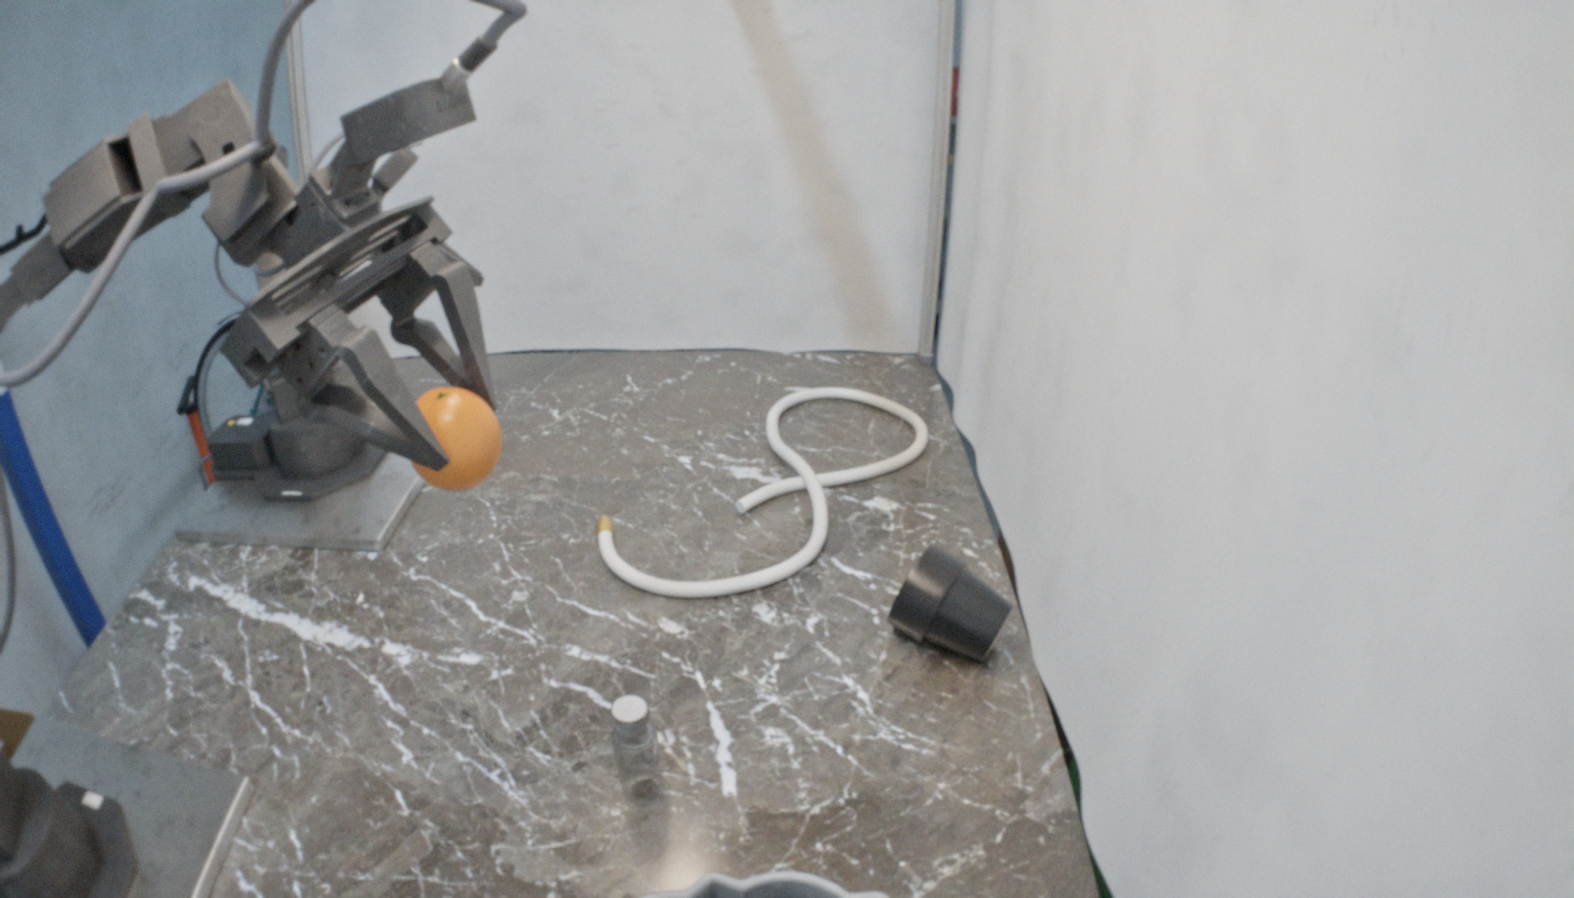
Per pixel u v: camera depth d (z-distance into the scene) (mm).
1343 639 295
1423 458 242
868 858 554
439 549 860
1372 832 239
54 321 1537
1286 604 338
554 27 1021
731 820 583
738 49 1050
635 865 545
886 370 1255
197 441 1866
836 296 1268
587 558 853
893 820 583
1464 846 182
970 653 704
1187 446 456
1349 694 283
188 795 522
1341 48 244
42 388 1517
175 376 2199
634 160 1140
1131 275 514
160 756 550
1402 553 255
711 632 761
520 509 928
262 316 272
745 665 725
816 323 1291
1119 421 548
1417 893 202
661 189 1169
